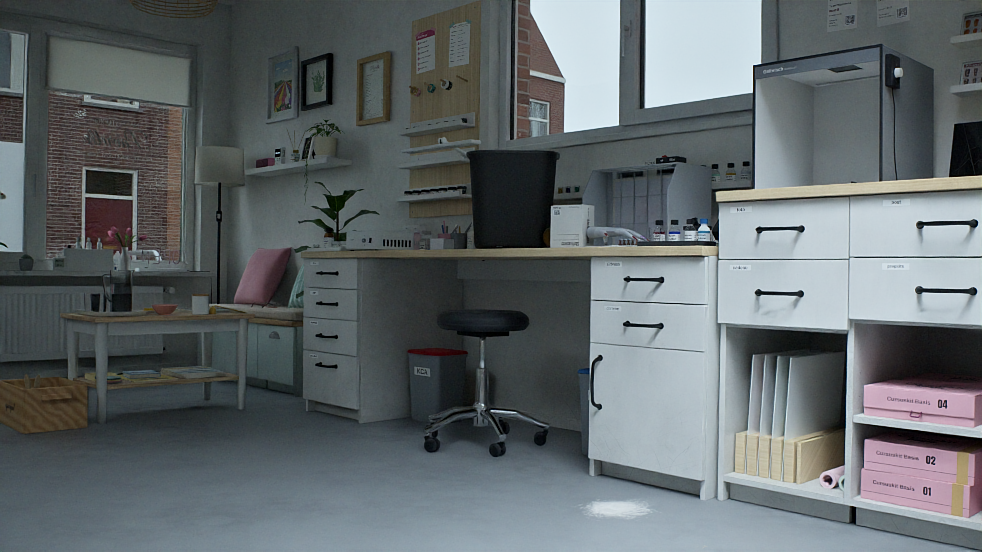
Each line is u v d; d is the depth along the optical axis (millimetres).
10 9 5115
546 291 3916
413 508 2502
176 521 2324
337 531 2267
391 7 4745
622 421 2821
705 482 2620
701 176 3120
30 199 5258
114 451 3194
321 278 4083
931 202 2167
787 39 3085
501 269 4051
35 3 5177
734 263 2572
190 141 5982
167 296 5783
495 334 3397
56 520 2300
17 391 3531
